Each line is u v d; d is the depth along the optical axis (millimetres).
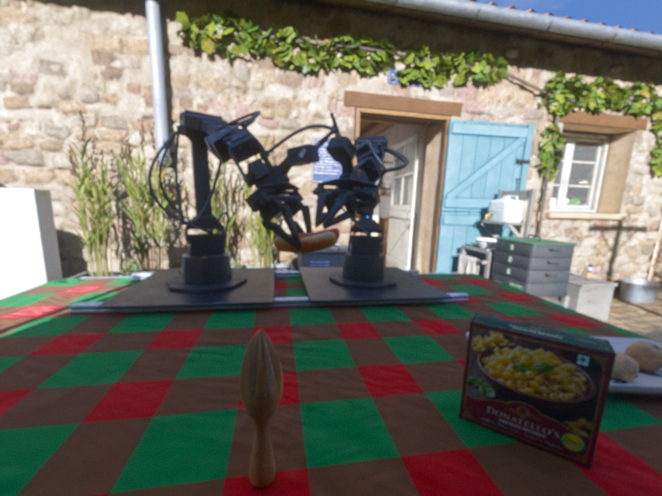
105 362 484
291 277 1054
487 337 349
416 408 397
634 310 3476
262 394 252
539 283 2453
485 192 3317
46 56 2431
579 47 3329
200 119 702
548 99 3374
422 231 3795
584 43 3189
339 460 314
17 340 548
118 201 2718
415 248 4385
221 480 287
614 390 413
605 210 4052
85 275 2631
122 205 2729
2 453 310
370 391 430
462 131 3141
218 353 523
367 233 904
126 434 339
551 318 737
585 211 4122
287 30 2652
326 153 2980
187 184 2814
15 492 270
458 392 434
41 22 2390
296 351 538
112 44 2490
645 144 3753
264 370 255
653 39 2998
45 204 1507
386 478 295
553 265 2446
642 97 3537
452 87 3131
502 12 2648
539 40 3232
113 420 360
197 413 376
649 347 479
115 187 2428
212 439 336
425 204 3722
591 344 306
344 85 2919
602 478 302
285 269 3033
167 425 355
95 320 646
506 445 340
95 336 572
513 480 297
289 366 489
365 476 296
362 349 553
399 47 2942
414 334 623
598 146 4044
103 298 785
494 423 357
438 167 3431
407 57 2930
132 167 2353
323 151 2970
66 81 2477
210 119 716
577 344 305
